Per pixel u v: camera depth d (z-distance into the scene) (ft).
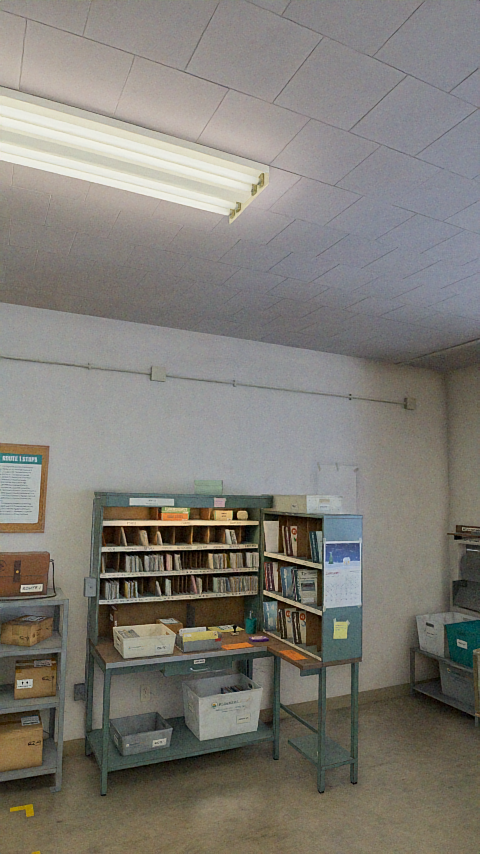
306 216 7.921
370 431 15.946
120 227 8.371
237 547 12.842
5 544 11.390
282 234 8.503
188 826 9.058
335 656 10.559
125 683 12.145
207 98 5.517
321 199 7.443
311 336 14.020
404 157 6.427
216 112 5.739
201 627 11.740
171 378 13.425
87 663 11.176
